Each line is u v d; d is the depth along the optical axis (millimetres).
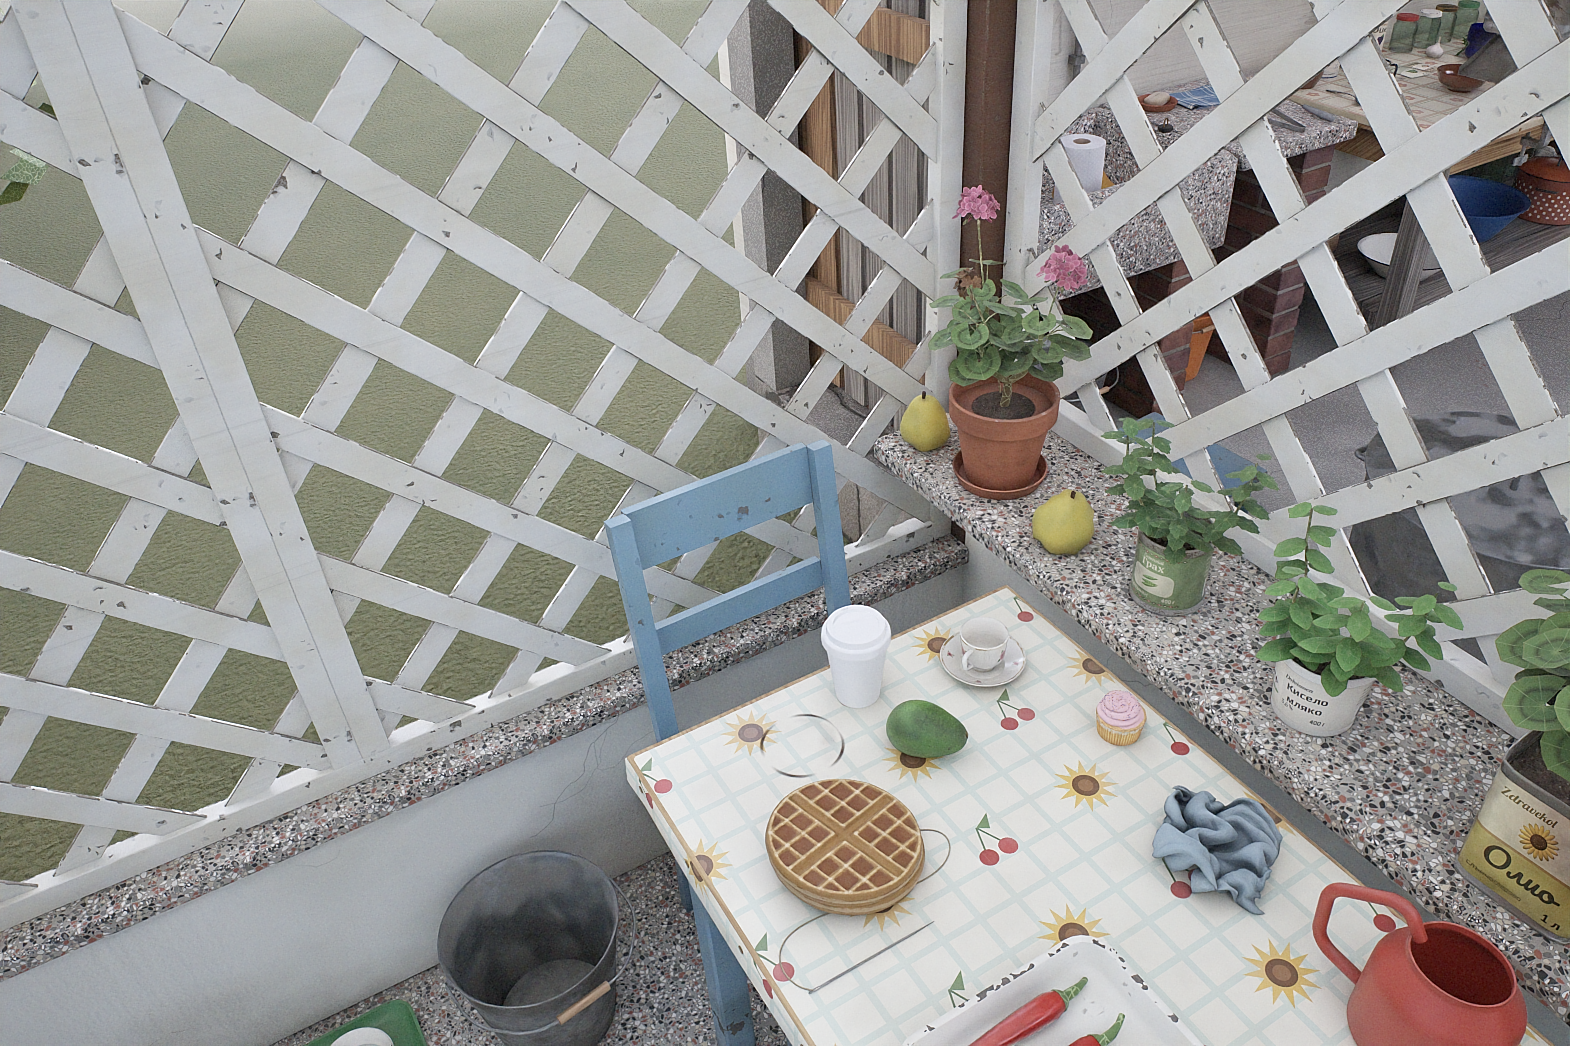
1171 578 1513
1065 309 3528
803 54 2640
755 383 3187
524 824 1979
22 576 1387
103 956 1662
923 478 1853
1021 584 2092
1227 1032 1114
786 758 1435
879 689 1501
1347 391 3482
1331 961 1136
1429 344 1279
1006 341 1611
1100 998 1148
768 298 1760
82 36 1144
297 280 1386
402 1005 1967
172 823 1673
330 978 1923
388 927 1934
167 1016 1781
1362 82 1248
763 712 1501
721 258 1682
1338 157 4041
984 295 1658
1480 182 3939
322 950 1882
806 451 1764
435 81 1354
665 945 2059
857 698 1484
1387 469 2019
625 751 2019
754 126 1602
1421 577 1938
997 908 1244
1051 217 2694
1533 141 3204
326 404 1490
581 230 1554
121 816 1623
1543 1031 1379
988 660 1505
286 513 1517
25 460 1324
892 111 1707
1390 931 1192
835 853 1252
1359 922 1203
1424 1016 1004
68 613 1447
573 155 1488
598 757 1991
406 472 1590
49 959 1598
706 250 1662
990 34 1664
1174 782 1371
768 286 1749
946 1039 1112
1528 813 1096
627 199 1558
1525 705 1002
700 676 2000
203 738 1631
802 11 1552
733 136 1593
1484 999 1080
